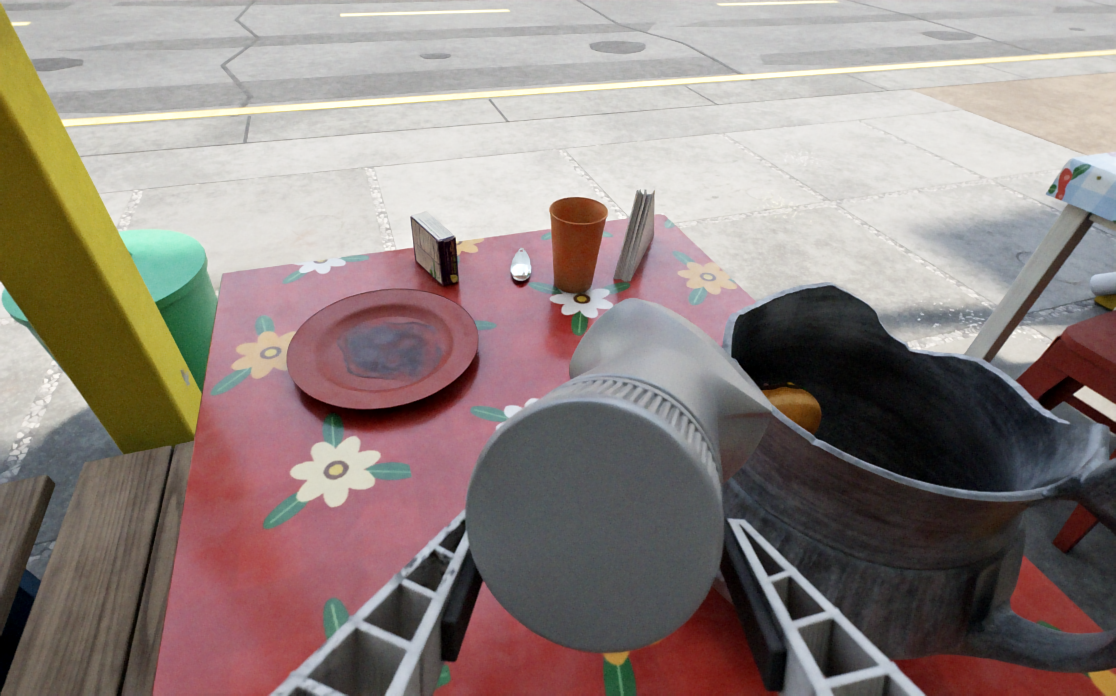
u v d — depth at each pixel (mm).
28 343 1774
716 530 65
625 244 806
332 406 605
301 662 411
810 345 451
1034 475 311
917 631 317
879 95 4157
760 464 330
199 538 483
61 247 752
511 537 72
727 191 2798
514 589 72
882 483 271
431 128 3344
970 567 309
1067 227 1300
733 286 808
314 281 785
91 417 1550
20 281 762
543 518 71
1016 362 1853
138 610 737
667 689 405
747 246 2384
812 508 313
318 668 60
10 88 654
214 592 448
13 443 1477
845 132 3515
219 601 443
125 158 2877
